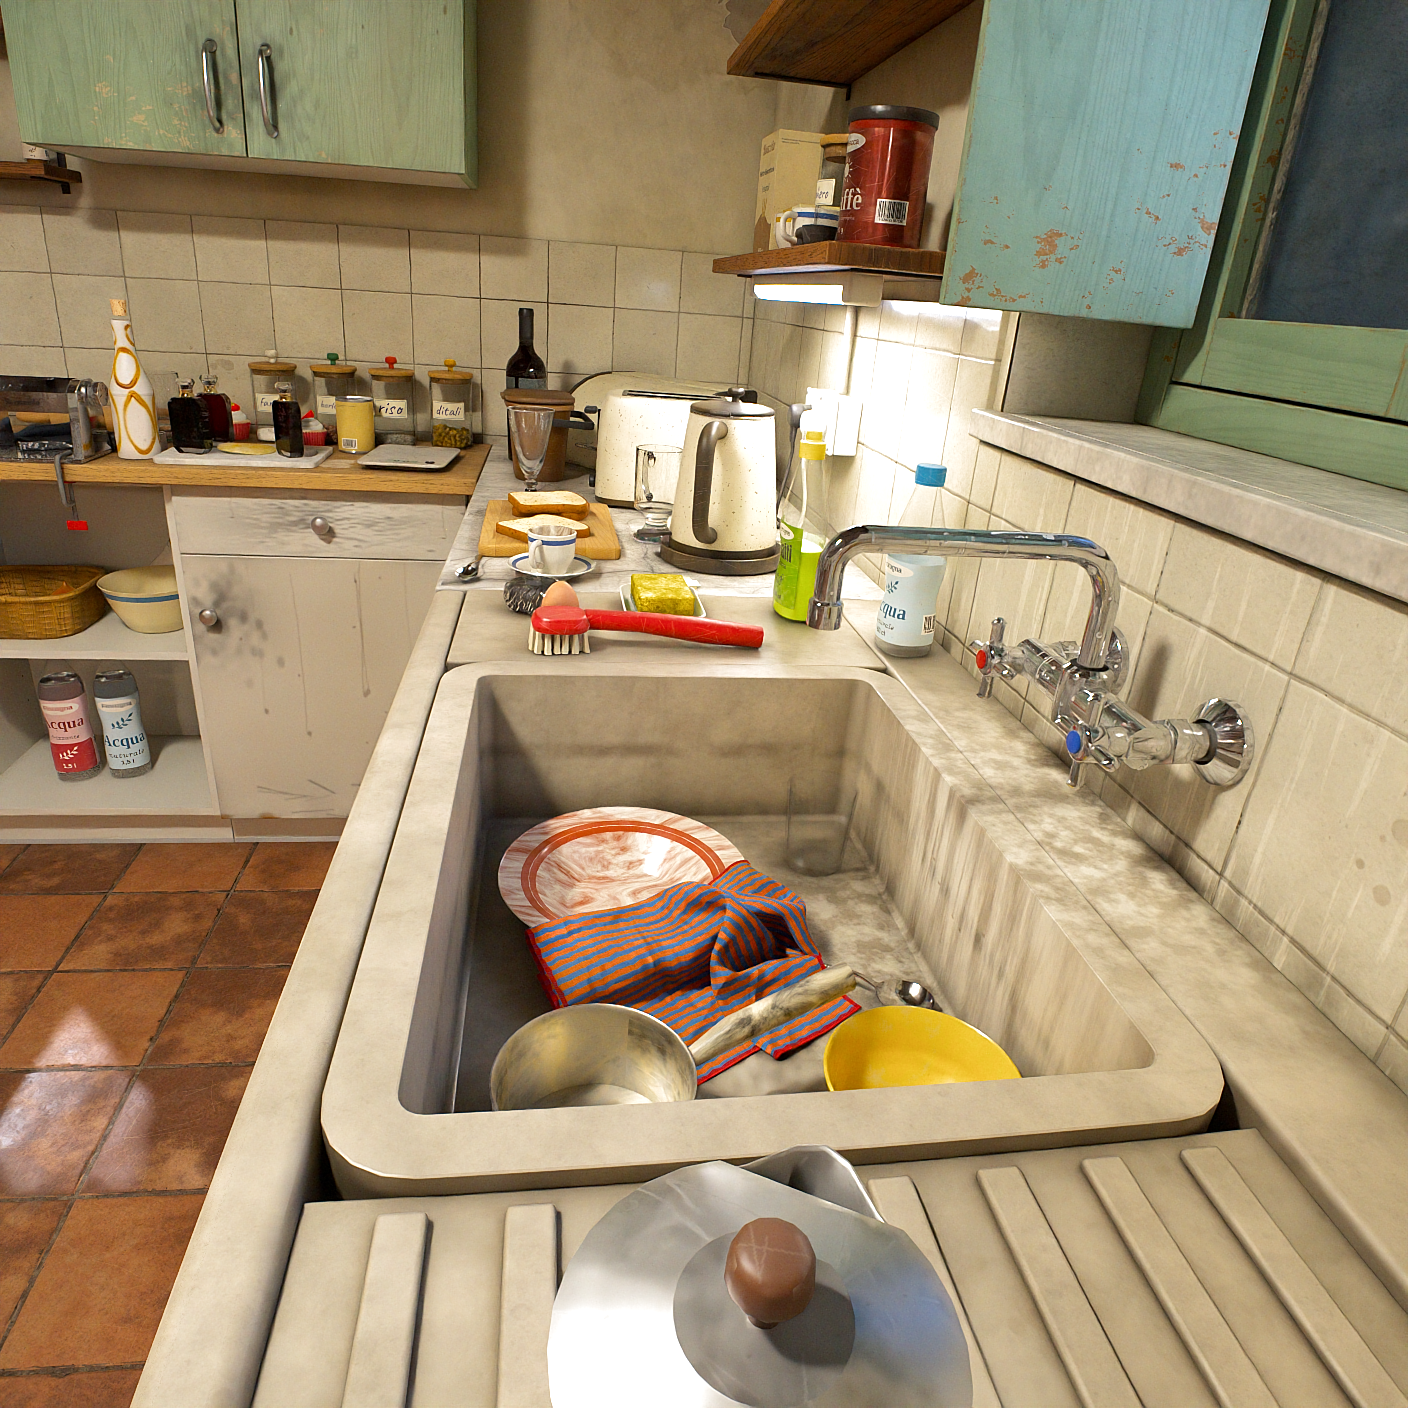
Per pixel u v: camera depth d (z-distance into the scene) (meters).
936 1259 0.386
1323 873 0.545
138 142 1.607
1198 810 0.655
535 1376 0.332
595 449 1.889
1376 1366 0.352
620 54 1.911
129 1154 1.365
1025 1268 0.385
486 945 0.800
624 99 1.947
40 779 2.097
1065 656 0.744
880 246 0.927
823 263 0.934
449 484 1.785
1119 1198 0.419
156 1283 1.192
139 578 2.068
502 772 0.961
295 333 2.029
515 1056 0.609
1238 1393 0.341
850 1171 0.246
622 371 2.124
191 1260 0.356
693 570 1.300
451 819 0.677
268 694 1.938
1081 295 0.850
